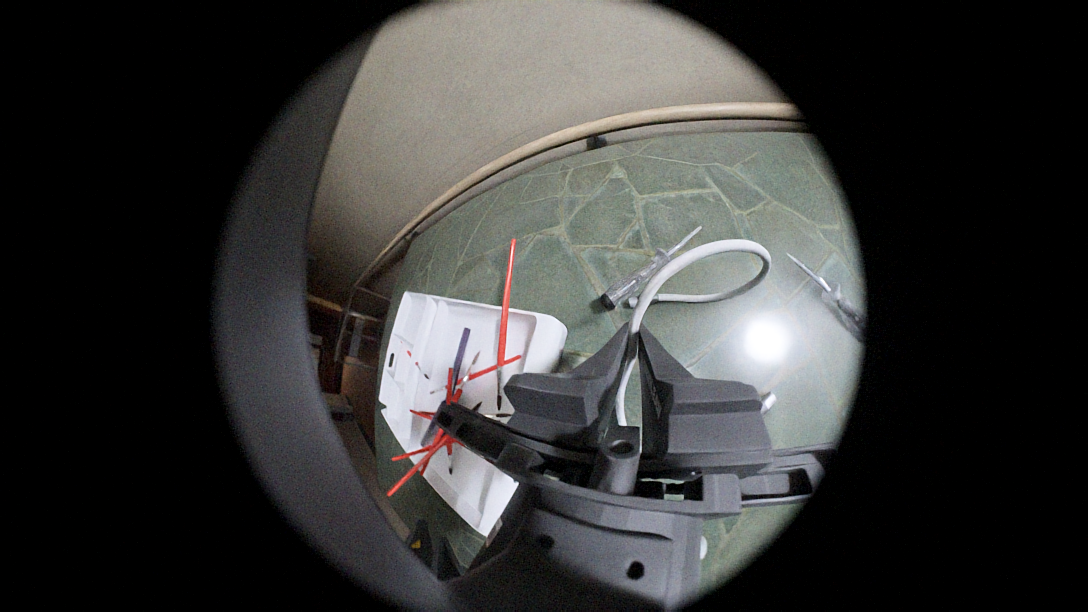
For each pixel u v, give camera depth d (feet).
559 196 0.893
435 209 1.804
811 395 0.166
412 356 0.953
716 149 0.506
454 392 0.738
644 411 0.243
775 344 0.284
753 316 0.348
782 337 0.273
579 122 1.035
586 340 0.614
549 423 0.191
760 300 0.341
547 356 0.580
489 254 0.993
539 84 0.748
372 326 10.176
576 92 0.785
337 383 14.875
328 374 13.983
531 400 0.188
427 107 0.826
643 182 0.679
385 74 0.455
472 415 0.260
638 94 0.691
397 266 3.605
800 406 0.181
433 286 1.205
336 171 1.101
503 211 1.081
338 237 2.303
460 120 1.008
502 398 0.676
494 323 0.797
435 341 0.936
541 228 0.871
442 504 0.640
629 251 0.629
